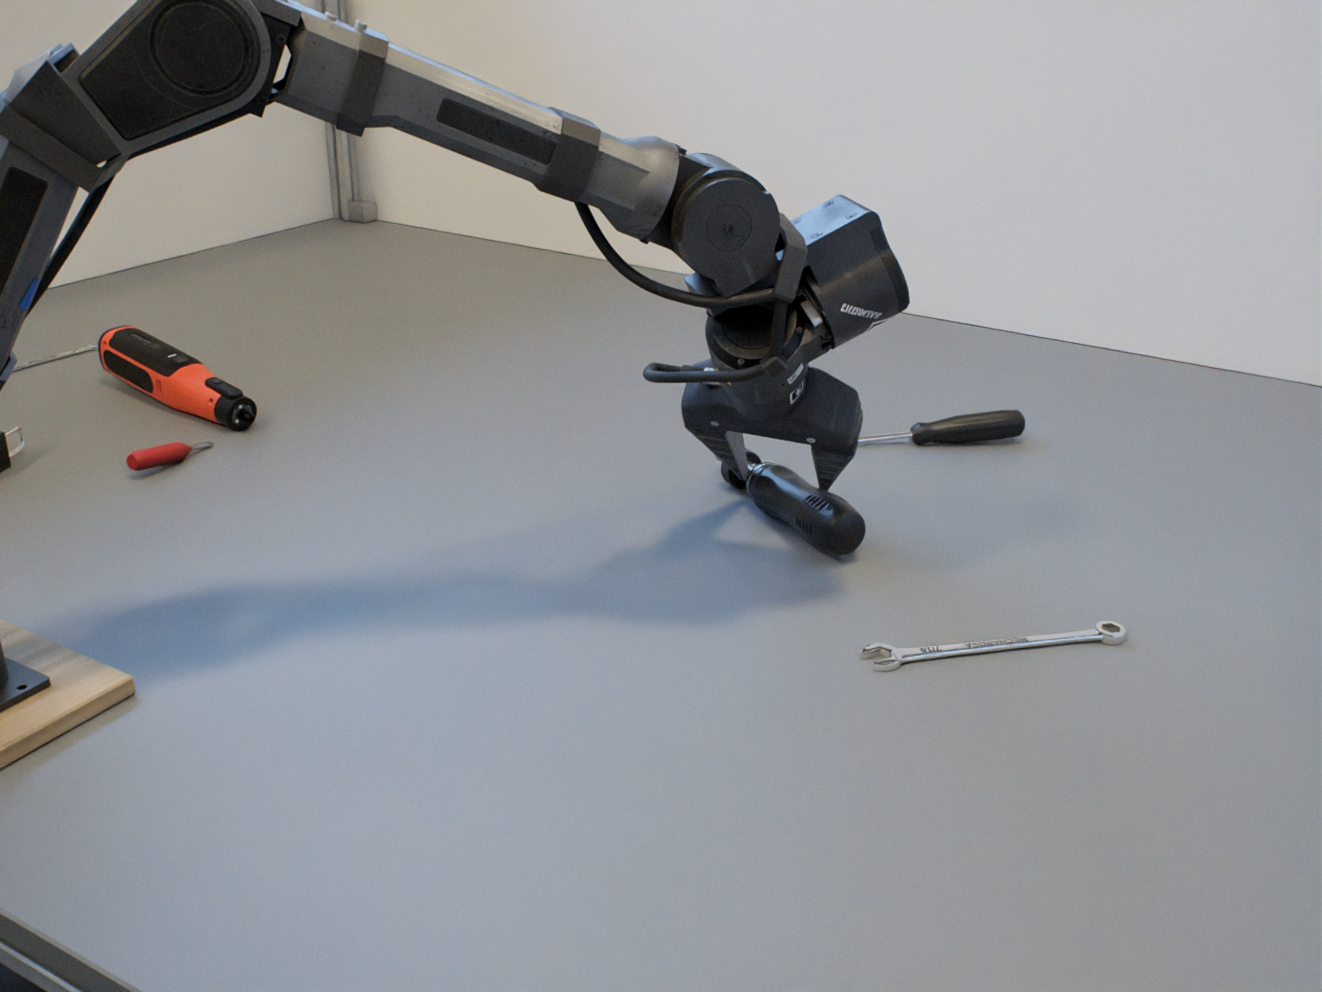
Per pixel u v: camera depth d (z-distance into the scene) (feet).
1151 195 4.327
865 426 3.822
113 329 3.907
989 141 4.535
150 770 2.231
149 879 1.985
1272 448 3.751
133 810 2.133
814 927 1.930
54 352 4.230
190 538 3.038
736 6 4.832
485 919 1.927
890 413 3.928
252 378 4.055
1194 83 4.144
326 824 2.114
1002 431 3.682
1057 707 2.487
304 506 3.214
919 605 2.840
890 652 2.622
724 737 2.367
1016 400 4.065
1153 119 4.242
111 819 2.110
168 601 2.765
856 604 2.836
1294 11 3.936
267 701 2.432
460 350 4.365
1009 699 2.508
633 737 2.359
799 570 2.975
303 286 5.028
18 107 1.920
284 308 4.753
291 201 5.861
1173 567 3.041
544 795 2.198
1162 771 2.309
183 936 1.878
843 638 2.702
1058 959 1.885
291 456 3.499
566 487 3.363
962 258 4.731
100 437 3.583
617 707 2.446
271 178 5.728
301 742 2.317
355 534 3.080
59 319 4.556
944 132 4.603
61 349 4.260
